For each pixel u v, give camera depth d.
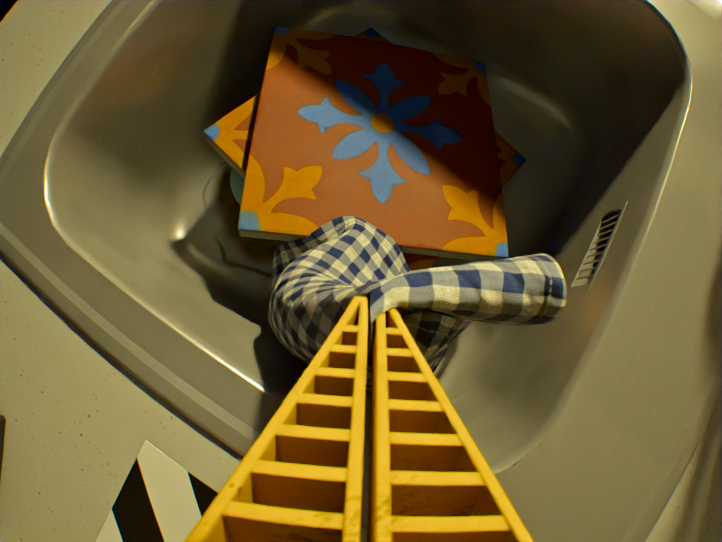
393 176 0.316
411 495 0.065
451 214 0.317
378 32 0.405
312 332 0.162
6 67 0.231
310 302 0.167
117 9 0.230
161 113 0.305
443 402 0.082
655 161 0.224
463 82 0.364
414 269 0.315
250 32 0.344
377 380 0.088
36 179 0.217
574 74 0.331
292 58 0.332
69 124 0.226
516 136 0.390
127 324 0.205
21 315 0.209
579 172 0.365
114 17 0.230
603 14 0.254
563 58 0.322
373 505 0.062
